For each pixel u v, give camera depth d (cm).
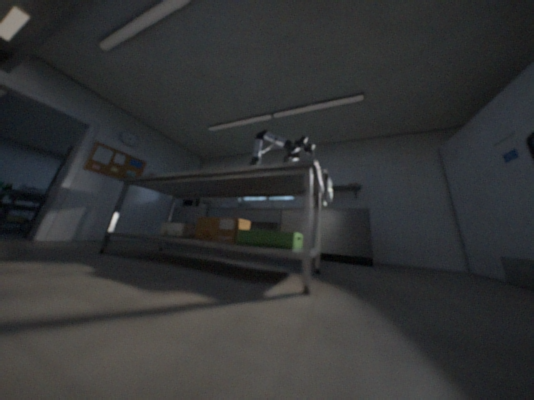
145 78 239.4
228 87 243.9
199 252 229.4
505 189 167.9
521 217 153.8
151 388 30.3
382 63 195.6
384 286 119.9
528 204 147.8
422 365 41.7
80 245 208.8
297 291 92.9
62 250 163.9
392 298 93.8
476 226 214.1
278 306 70.8
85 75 241.5
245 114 296.1
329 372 37.3
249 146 402.3
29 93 211.1
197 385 31.6
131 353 38.3
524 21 148.2
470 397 33.1
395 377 37.2
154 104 288.8
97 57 213.8
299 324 57.3
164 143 382.5
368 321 63.5
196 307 64.0
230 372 35.2
